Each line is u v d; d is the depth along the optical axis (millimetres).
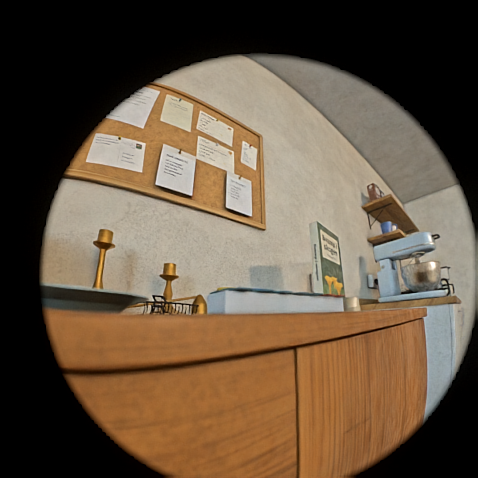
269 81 1020
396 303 934
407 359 320
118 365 72
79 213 391
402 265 1961
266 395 123
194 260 555
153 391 85
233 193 654
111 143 443
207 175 621
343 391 177
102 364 68
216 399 102
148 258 478
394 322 272
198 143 619
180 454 84
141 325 80
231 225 658
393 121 1368
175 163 538
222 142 687
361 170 1682
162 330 85
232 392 109
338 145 1449
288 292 229
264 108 918
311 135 1180
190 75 657
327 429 154
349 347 196
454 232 2082
